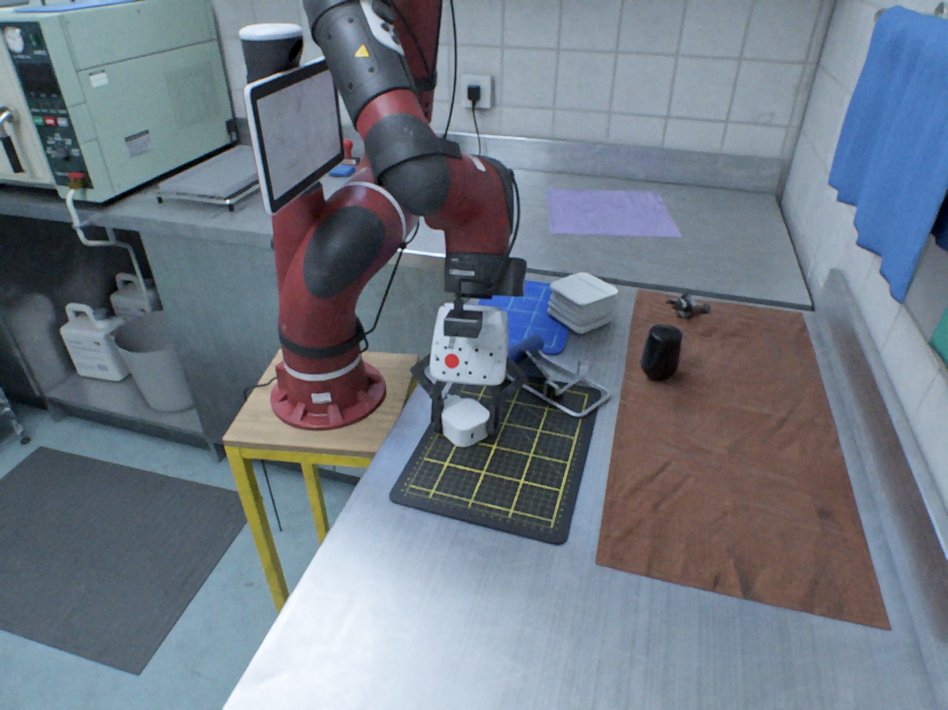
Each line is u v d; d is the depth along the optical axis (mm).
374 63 673
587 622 610
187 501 1914
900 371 775
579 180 1713
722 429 847
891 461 710
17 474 2007
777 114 1541
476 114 1768
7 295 1964
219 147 1973
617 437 834
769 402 895
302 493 1949
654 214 1501
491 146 1785
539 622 611
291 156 835
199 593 1648
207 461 2068
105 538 1792
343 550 684
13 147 1468
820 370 962
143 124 1626
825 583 642
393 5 818
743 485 760
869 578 646
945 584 556
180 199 1608
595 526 711
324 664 575
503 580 651
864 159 770
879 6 1071
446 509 729
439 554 679
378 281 1433
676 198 1596
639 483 764
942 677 533
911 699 540
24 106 1444
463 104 1734
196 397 1873
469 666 574
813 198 1326
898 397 768
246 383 1768
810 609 617
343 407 1075
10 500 1912
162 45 1640
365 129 686
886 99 721
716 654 580
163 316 2126
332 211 904
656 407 887
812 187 1342
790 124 1546
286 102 803
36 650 1505
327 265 891
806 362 979
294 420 1056
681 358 989
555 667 572
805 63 1464
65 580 1671
